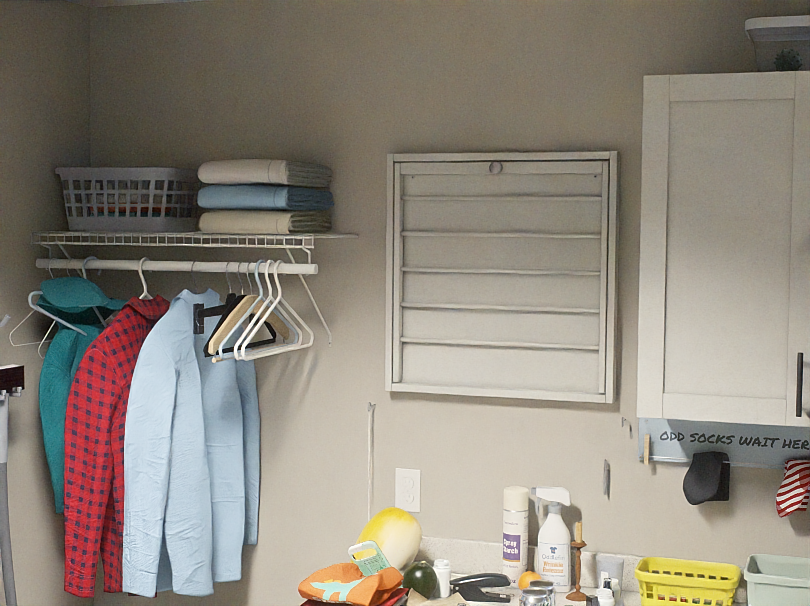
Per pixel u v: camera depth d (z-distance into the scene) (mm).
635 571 2931
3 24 3182
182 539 3030
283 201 3025
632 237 3068
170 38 3462
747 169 2663
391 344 3242
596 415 3123
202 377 3195
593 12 3068
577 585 3035
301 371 3386
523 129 3143
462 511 3255
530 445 3184
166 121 3481
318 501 3391
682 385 2734
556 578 3077
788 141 2631
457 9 3183
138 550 2929
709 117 2683
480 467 3232
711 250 2697
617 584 2887
